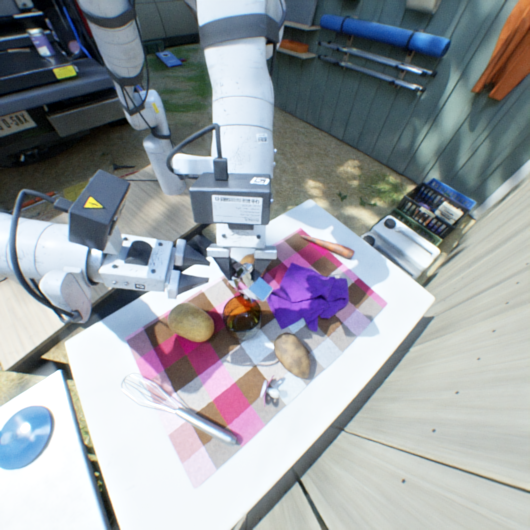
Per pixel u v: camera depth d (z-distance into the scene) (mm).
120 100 524
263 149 230
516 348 270
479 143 1513
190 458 356
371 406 483
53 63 1109
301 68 2348
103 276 244
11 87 1026
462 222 1759
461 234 1689
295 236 642
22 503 332
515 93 1246
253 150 225
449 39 1300
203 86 3380
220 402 406
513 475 157
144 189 831
